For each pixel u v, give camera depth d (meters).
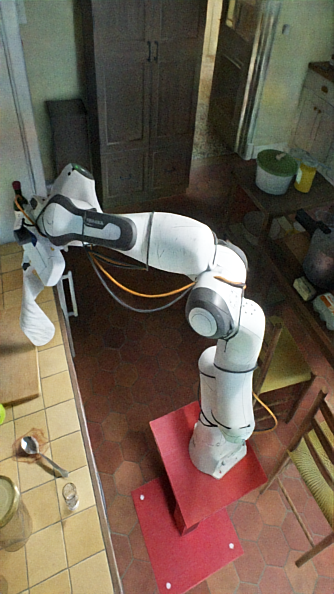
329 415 1.267
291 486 1.945
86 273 2.817
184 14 2.560
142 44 2.567
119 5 2.362
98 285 2.748
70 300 2.632
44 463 1.022
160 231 0.750
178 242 0.732
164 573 1.645
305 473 1.531
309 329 1.790
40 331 1.176
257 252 2.157
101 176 3.101
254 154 4.186
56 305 1.385
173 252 0.740
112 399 2.177
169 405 2.184
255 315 0.784
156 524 1.768
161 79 2.783
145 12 2.450
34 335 1.165
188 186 3.536
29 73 2.767
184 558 1.688
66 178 0.866
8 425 1.081
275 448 2.071
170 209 3.439
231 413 0.914
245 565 1.701
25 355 1.210
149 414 2.137
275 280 1.987
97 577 0.868
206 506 1.144
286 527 1.818
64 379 1.193
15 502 0.774
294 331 2.628
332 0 3.429
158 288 2.781
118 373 2.291
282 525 1.822
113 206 3.375
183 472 1.204
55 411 1.121
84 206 0.843
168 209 3.436
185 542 1.730
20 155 1.389
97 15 2.344
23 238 0.895
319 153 3.826
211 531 1.768
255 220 2.469
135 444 2.019
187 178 3.471
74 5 2.621
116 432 2.052
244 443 1.276
